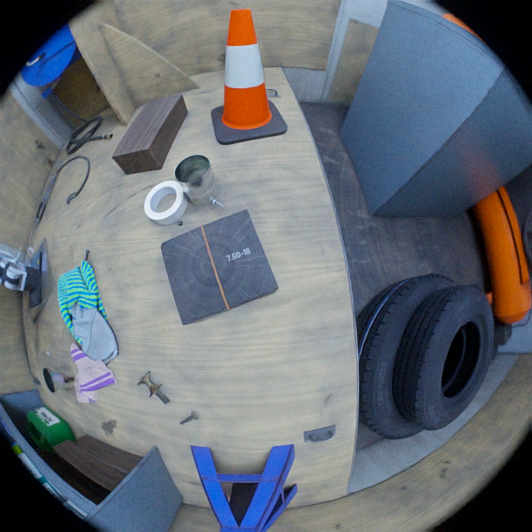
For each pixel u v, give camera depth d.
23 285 0.306
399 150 0.472
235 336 0.399
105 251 0.435
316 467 0.315
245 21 0.180
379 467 0.362
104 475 0.147
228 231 0.416
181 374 0.376
